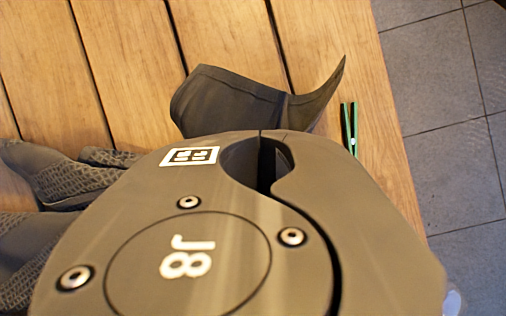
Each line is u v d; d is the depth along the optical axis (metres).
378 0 1.063
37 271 0.291
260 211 0.055
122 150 0.288
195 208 0.057
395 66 1.080
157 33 0.275
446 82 1.074
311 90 0.271
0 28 0.284
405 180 0.273
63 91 0.286
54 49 0.283
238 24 0.270
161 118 0.282
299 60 0.269
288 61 0.270
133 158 0.277
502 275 1.124
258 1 0.267
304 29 0.266
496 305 1.136
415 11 1.059
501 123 1.074
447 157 1.097
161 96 0.280
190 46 0.274
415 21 1.062
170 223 0.053
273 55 0.270
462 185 1.103
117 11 0.276
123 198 0.062
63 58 0.283
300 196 0.060
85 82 0.284
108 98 0.284
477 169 1.094
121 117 0.285
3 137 0.294
